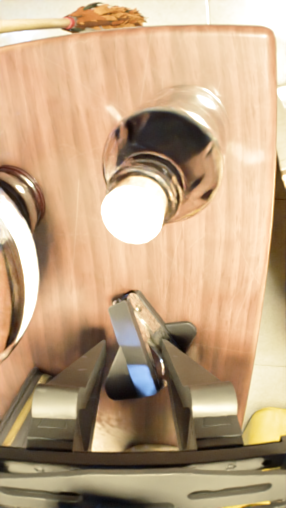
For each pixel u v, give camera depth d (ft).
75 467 0.461
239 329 0.777
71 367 0.655
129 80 0.584
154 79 0.575
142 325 0.751
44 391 0.541
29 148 0.685
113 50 0.564
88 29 1.676
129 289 0.791
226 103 0.568
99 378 0.707
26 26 1.207
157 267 0.749
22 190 0.654
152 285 0.773
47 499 0.421
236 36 0.510
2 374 1.061
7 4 2.906
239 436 0.495
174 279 0.753
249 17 2.579
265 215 0.646
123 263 0.763
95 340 0.889
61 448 0.479
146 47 0.551
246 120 0.573
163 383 0.727
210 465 0.462
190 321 0.796
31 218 0.664
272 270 3.651
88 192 0.703
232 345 0.803
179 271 0.742
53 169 0.696
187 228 0.693
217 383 0.558
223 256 0.703
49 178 0.707
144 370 0.704
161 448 1.039
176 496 0.417
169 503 0.421
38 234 0.777
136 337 0.715
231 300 0.747
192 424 0.530
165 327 0.804
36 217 0.687
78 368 0.652
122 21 1.897
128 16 2.049
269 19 2.545
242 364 0.824
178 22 2.735
